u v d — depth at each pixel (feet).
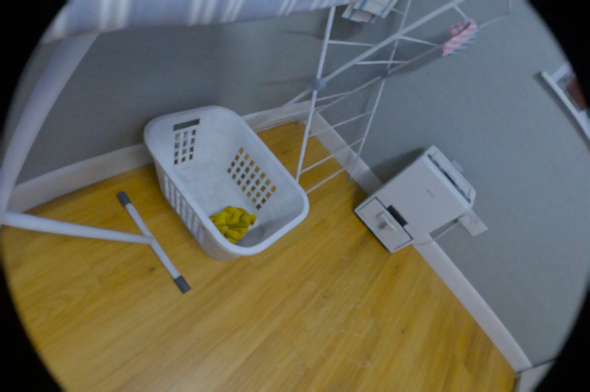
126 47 1.947
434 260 4.880
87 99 2.052
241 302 2.971
